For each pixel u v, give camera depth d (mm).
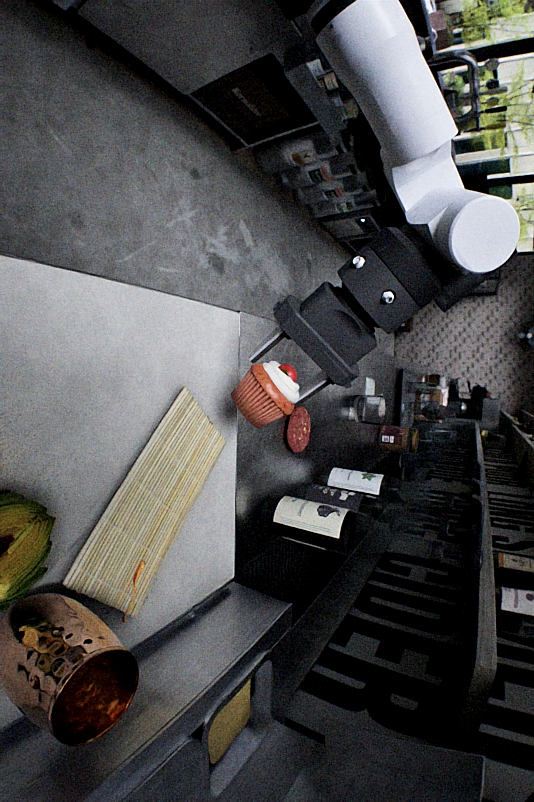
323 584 911
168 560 419
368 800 360
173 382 415
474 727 378
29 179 999
